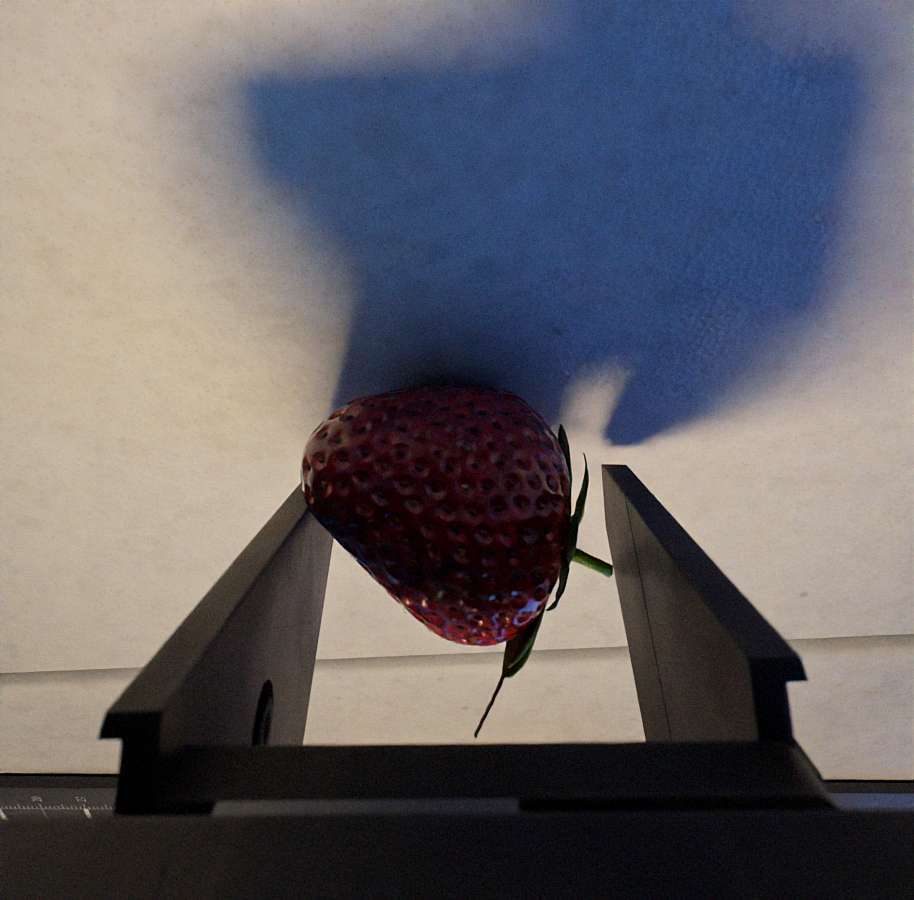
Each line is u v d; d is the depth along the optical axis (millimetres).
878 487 148
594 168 107
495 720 199
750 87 100
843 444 140
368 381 129
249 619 78
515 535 102
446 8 94
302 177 107
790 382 131
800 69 99
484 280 118
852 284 119
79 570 158
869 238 114
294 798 54
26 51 96
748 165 107
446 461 106
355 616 170
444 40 96
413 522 102
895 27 96
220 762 59
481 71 98
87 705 190
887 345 127
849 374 130
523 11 94
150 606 166
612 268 117
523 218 111
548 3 94
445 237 113
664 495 148
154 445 137
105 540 153
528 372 129
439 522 102
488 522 102
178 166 105
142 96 100
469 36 96
